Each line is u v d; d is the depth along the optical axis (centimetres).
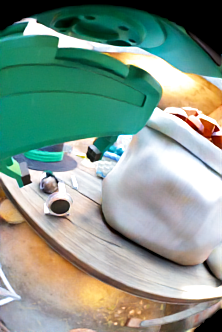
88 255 16.1
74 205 27.3
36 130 5.4
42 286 58.7
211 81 39.7
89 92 5.6
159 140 16.2
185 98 151.6
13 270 58.4
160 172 15.2
